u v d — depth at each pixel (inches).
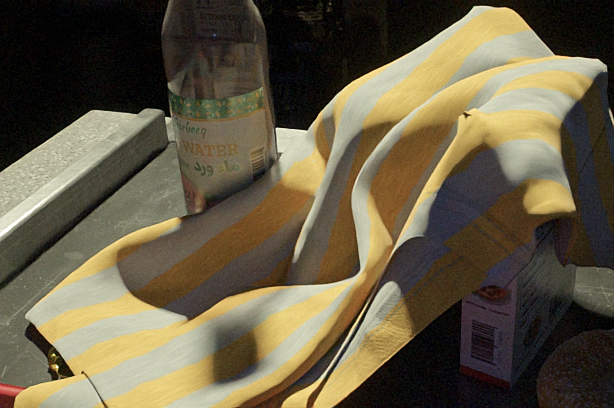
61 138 29.29
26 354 18.85
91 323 18.95
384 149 17.76
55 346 18.40
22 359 18.71
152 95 104.57
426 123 17.45
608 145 17.18
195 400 15.06
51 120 104.72
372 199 17.62
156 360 16.34
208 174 19.82
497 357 16.63
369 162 17.76
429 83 18.57
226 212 19.47
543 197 13.34
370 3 130.88
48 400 15.69
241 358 16.29
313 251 19.21
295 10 118.50
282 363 15.48
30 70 117.34
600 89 16.28
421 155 17.51
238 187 19.97
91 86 101.61
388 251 17.14
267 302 17.48
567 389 15.32
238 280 20.34
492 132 14.24
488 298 16.07
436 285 14.62
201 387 15.52
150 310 19.78
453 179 14.54
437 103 17.46
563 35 137.18
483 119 14.41
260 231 19.81
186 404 15.01
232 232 19.78
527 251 14.14
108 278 20.33
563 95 15.26
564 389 15.36
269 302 17.46
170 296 20.20
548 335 18.19
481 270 14.74
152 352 16.56
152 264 20.21
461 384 17.06
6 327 19.80
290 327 16.65
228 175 19.77
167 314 19.64
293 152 20.70
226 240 19.93
